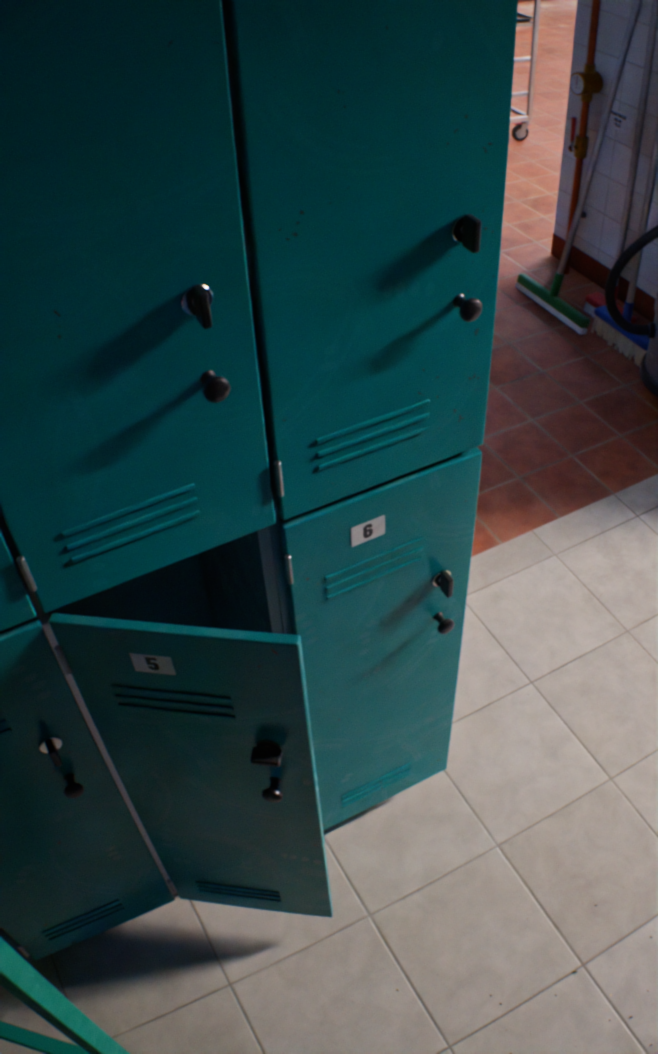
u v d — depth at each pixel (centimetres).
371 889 162.9
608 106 265.3
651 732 186.5
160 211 71.2
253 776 113.8
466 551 126.3
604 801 174.9
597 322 301.6
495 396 276.6
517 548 228.3
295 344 87.7
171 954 153.3
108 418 82.0
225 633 92.9
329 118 73.2
